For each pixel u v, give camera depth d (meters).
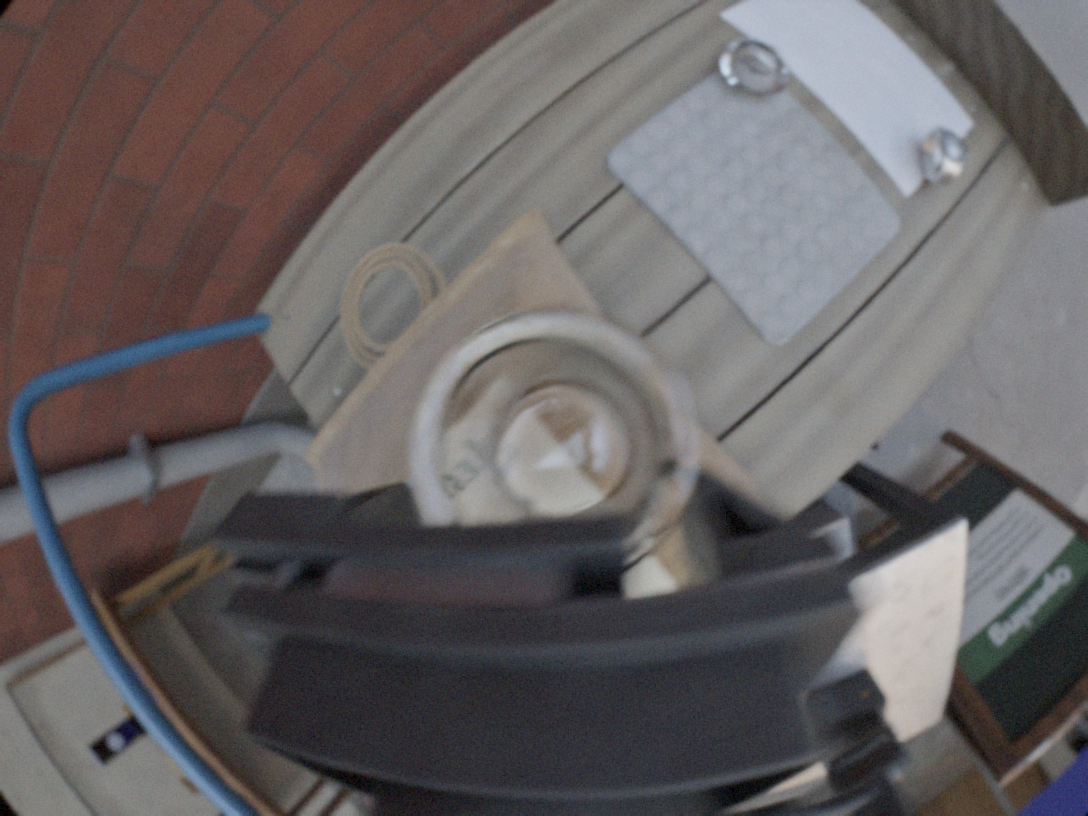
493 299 0.286
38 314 0.231
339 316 0.459
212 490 0.954
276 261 0.572
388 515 0.096
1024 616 0.349
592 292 0.397
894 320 0.340
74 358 0.321
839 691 0.370
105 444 0.472
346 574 0.063
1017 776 0.511
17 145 0.100
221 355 0.627
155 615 0.952
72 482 0.374
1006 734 0.231
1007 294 0.704
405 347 0.341
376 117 0.478
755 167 0.345
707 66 0.339
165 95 0.216
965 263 0.308
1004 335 0.729
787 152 0.336
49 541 0.156
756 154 0.343
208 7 0.174
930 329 0.330
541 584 0.059
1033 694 0.238
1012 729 0.228
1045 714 0.193
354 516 0.081
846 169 0.324
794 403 0.373
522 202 0.397
